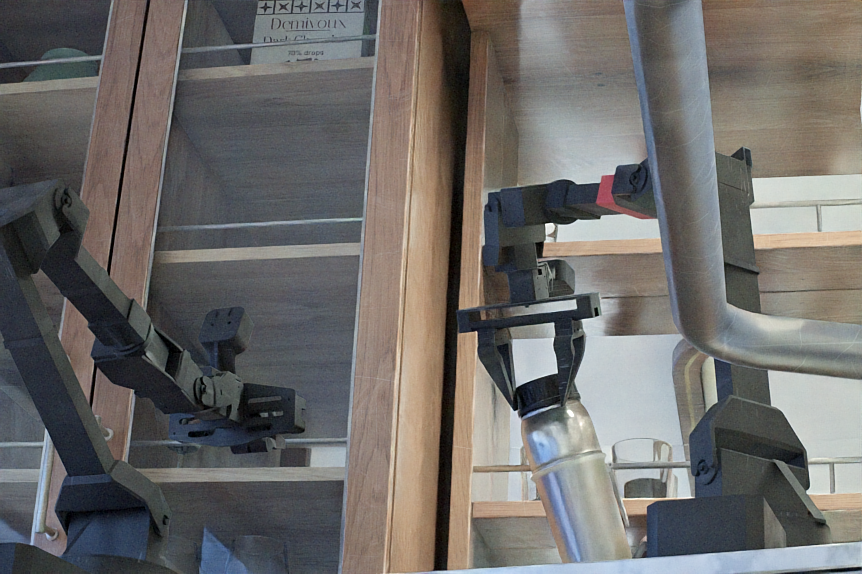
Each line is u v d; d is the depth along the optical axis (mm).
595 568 1082
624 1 255
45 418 1460
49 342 1419
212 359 1744
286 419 1719
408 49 2204
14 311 1404
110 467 1484
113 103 2255
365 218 2112
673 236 321
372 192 2123
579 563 1088
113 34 2305
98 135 2238
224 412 1704
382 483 1957
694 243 322
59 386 1435
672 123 281
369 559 1921
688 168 295
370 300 2059
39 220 1377
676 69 266
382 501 1947
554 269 1834
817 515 1261
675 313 359
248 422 1735
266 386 1740
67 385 1437
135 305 1553
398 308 2048
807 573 1038
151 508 1483
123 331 1552
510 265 1771
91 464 1475
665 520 1132
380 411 1995
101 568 1438
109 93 2264
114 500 1483
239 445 1776
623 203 1536
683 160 293
